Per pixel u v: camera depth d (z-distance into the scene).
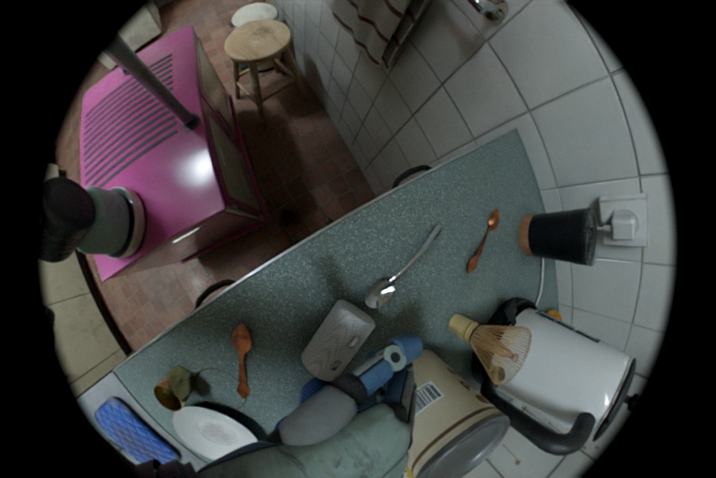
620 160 0.127
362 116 0.743
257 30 0.500
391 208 0.218
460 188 0.240
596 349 0.122
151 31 0.528
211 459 0.173
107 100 0.249
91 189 0.194
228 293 0.182
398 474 0.055
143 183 0.332
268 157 0.971
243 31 0.485
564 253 0.196
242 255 0.972
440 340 0.247
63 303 0.381
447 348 0.252
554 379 0.143
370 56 0.368
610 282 0.201
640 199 0.109
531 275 0.295
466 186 0.242
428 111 0.447
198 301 0.257
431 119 0.456
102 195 0.215
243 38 0.492
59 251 0.125
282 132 0.978
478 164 0.247
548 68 0.155
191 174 0.370
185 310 0.895
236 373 0.186
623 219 0.137
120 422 0.120
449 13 0.212
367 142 0.843
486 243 0.257
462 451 0.103
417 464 0.099
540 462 0.166
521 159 0.274
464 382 0.158
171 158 0.350
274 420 0.198
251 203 0.653
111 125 0.272
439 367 0.182
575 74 0.125
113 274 0.316
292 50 0.865
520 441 0.234
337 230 0.205
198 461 0.166
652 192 0.094
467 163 0.242
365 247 0.214
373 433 0.056
